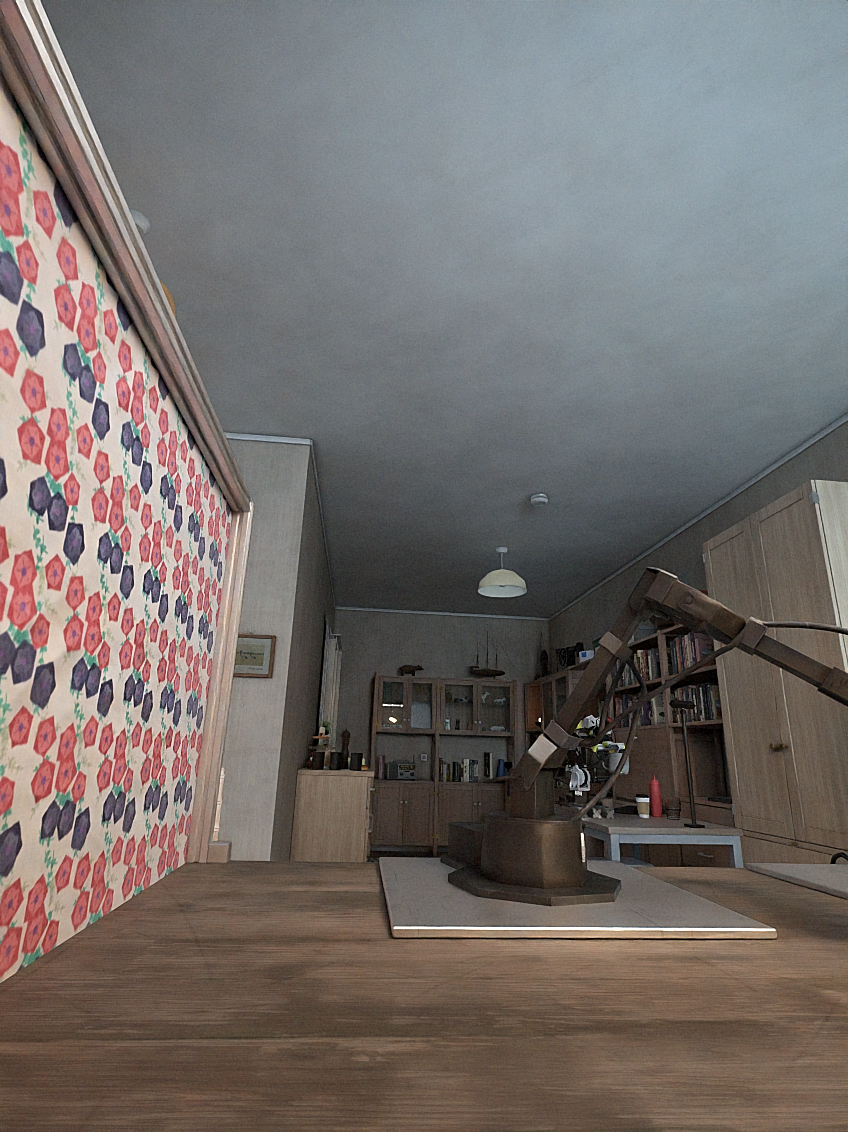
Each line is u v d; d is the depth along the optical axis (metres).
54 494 0.455
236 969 0.461
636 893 0.721
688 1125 0.282
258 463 3.058
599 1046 0.356
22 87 0.372
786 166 1.619
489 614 6.896
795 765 2.412
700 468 3.302
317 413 2.881
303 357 2.472
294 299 2.154
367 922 0.599
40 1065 0.316
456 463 3.333
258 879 0.778
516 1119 0.282
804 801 2.353
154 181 1.719
